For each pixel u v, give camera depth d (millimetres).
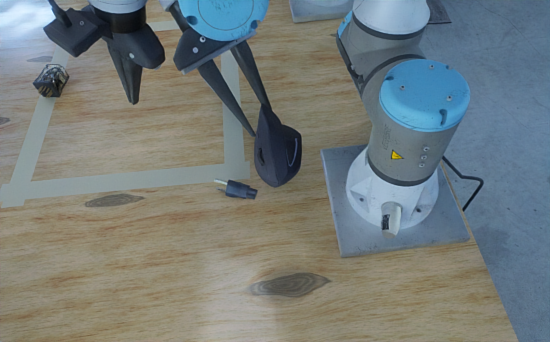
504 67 1828
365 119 656
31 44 810
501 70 1817
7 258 539
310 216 556
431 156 418
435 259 513
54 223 567
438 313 474
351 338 462
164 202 579
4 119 691
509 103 1698
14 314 495
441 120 367
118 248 540
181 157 626
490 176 1490
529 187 1456
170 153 632
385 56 433
